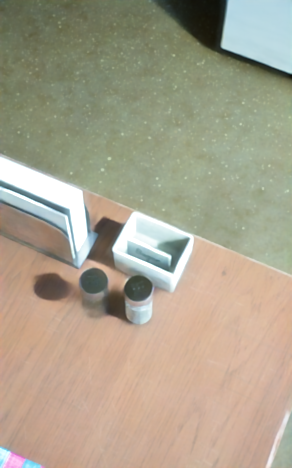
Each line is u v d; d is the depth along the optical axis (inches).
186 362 36.49
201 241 39.90
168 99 83.07
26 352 36.77
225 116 81.84
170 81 84.39
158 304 38.05
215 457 34.19
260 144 79.92
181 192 76.86
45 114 82.04
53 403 35.48
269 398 35.57
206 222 75.05
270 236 74.21
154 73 84.99
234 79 84.51
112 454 34.27
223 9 90.09
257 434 34.71
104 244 39.82
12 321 37.60
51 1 90.84
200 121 81.50
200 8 90.18
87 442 34.55
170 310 37.88
